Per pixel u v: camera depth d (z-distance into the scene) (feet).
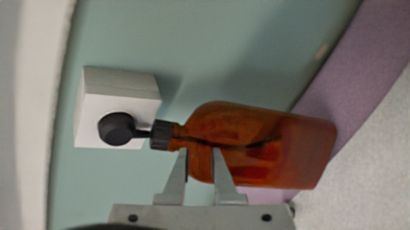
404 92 0.838
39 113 1.117
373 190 0.914
